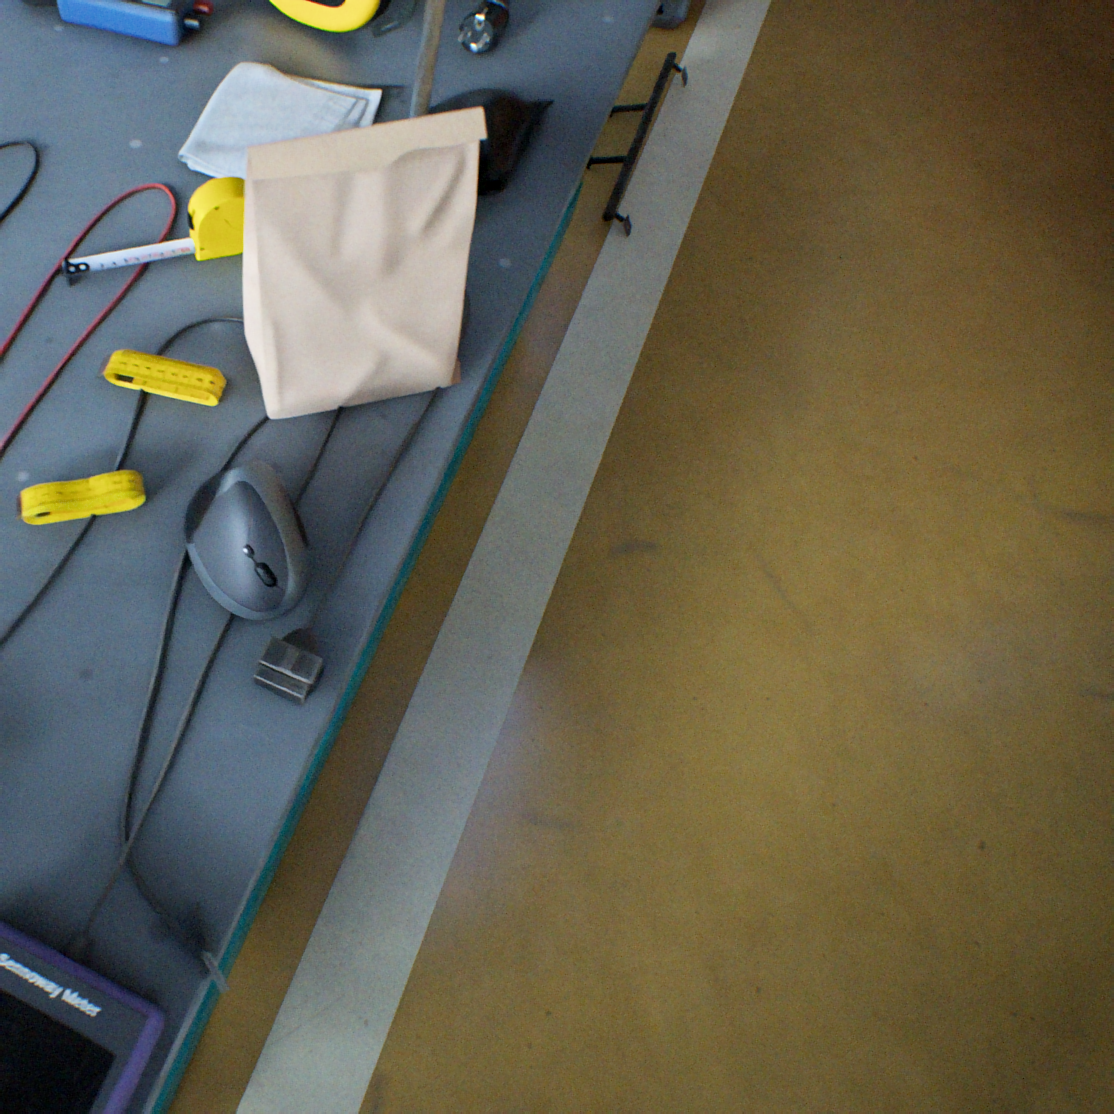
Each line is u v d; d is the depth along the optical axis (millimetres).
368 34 917
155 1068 499
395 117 858
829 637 1382
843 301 1688
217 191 733
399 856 1247
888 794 1272
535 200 803
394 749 1316
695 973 1173
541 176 816
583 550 1460
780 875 1226
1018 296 1683
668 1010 1154
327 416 700
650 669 1365
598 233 1782
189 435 695
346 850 1254
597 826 1261
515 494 1510
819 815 1261
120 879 546
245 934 1050
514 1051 1137
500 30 886
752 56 2021
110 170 833
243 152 828
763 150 1880
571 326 1673
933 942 1183
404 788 1290
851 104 1940
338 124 844
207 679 603
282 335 639
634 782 1288
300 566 602
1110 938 1180
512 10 930
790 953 1181
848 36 2045
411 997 1168
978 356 1621
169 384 691
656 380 1614
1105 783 1271
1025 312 1665
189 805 565
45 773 577
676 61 2019
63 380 722
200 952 518
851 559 1441
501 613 1411
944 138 1884
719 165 1863
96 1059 468
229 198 728
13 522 663
